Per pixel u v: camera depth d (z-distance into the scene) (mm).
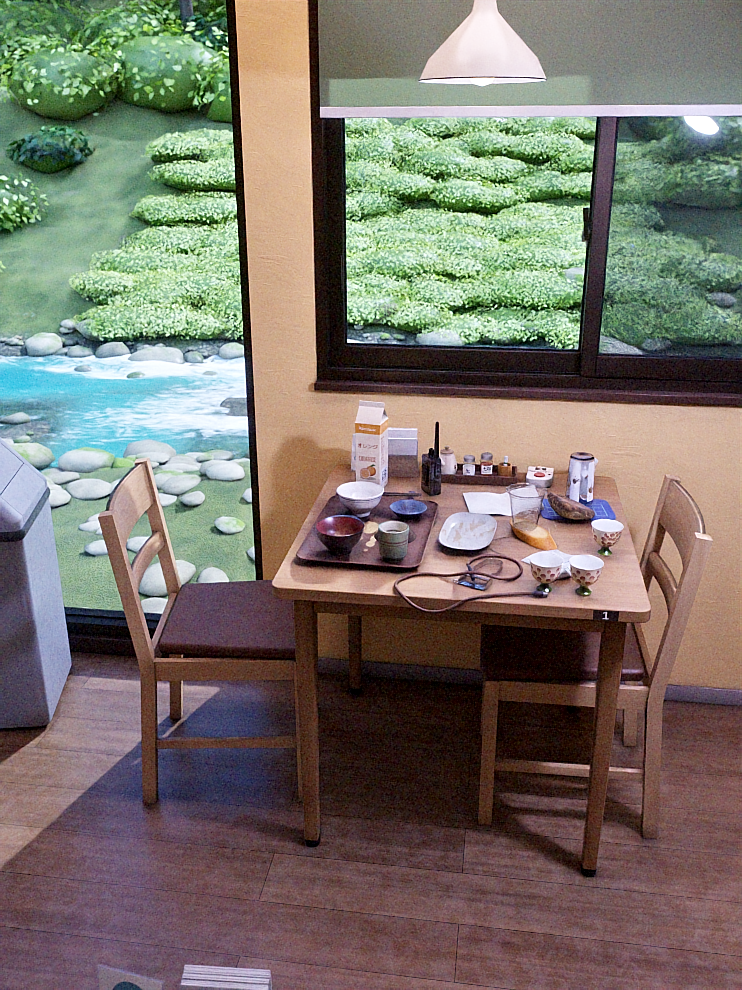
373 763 2532
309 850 2227
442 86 2299
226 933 1997
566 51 2231
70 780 2469
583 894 2096
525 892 2102
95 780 2469
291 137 2393
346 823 2313
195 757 2558
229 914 2046
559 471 2608
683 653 2753
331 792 2421
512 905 2067
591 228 2403
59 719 2725
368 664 2918
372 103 2337
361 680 2914
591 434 2557
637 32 2194
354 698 2822
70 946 1967
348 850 2226
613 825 2303
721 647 2728
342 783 2455
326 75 2329
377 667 2917
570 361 2556
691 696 2790
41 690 2634
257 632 2306
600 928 2007
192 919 2033
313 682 2064
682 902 2074
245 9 2301
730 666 2746
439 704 2791
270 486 2757
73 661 3023
